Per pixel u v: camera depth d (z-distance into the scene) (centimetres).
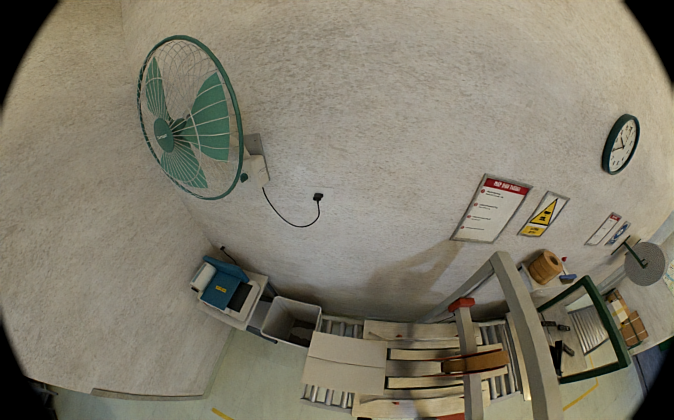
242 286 101.2
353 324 98.5
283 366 121.4
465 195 52.7
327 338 72.7
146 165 57.6
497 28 17.2
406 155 48.6
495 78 26.5
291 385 107.4
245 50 32.4
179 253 86.7
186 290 90.3
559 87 18.4
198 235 104.2
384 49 30.0
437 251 74.6
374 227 71.2
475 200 52.0
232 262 130.2
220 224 93.6
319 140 50.5
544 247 58.3
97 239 32.8
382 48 29.9
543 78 19.7
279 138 51.8
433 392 57.9
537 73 19.8
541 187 40.7
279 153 55.7
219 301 84.2
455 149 43.5
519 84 24.5
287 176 61.7
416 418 51.4
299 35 29.6
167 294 73.6
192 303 94.2
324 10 24.4
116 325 34.2
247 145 53.8
